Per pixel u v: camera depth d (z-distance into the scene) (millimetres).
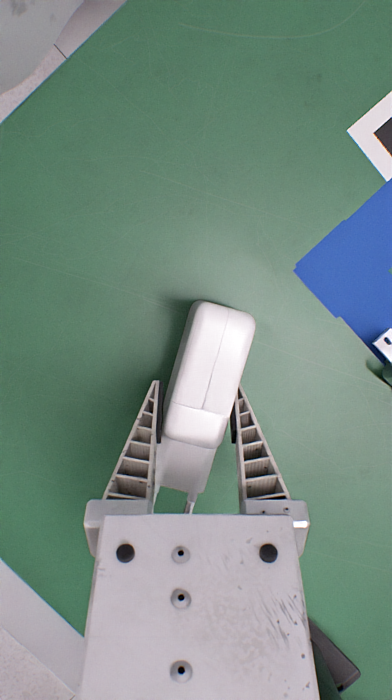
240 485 233
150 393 270
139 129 306
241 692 151
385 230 318
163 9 301
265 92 307
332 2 304
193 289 317
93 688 152
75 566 331
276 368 324
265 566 178
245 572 177
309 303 321
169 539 185
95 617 166
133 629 163
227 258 316
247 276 317
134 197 310
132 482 230
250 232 315
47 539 328
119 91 304
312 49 306
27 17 260
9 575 333
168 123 307
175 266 315
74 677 341
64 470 324
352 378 326
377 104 311
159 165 309
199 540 185
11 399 319
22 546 328
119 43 301
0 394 318
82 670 156
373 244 318
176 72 304
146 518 191
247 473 239
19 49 273
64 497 326
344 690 342
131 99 305
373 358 326
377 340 308
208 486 329
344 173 314
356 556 338
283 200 314
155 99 305
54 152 306
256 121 309
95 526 209
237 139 309
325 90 309
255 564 179
